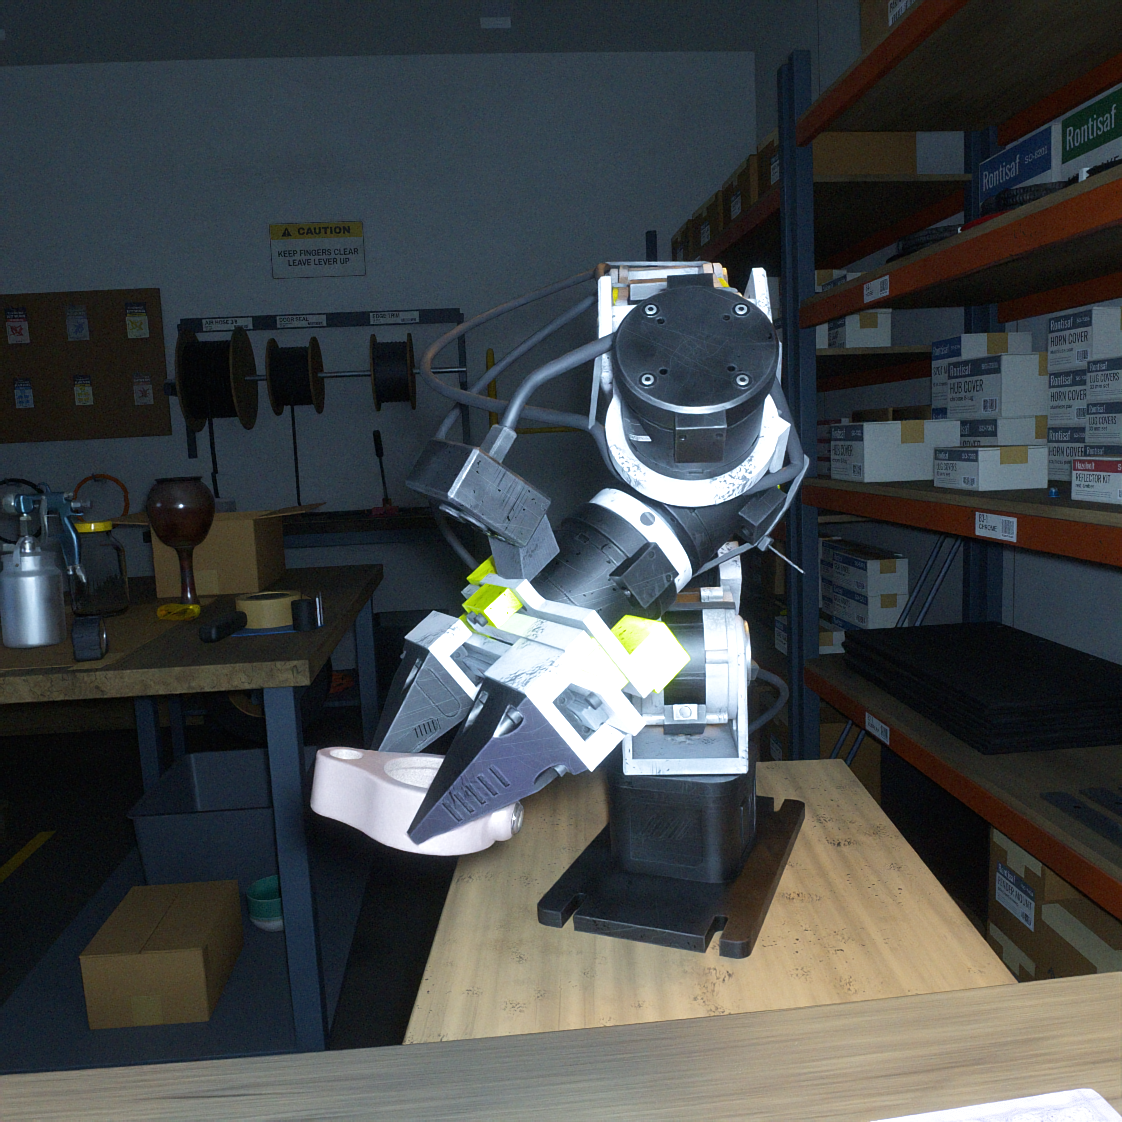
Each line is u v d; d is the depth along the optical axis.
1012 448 1.516
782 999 0.468
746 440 0.368
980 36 1.607
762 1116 0.332
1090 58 1.718
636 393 0.342
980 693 1.568
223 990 1.644
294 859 1.425
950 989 0.468
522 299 0.634
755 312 0.354
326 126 3.788
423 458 0.381
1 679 1.335
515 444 4.009
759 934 0.530
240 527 2.024
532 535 0.374
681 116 3.903
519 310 3.943
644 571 0.389
